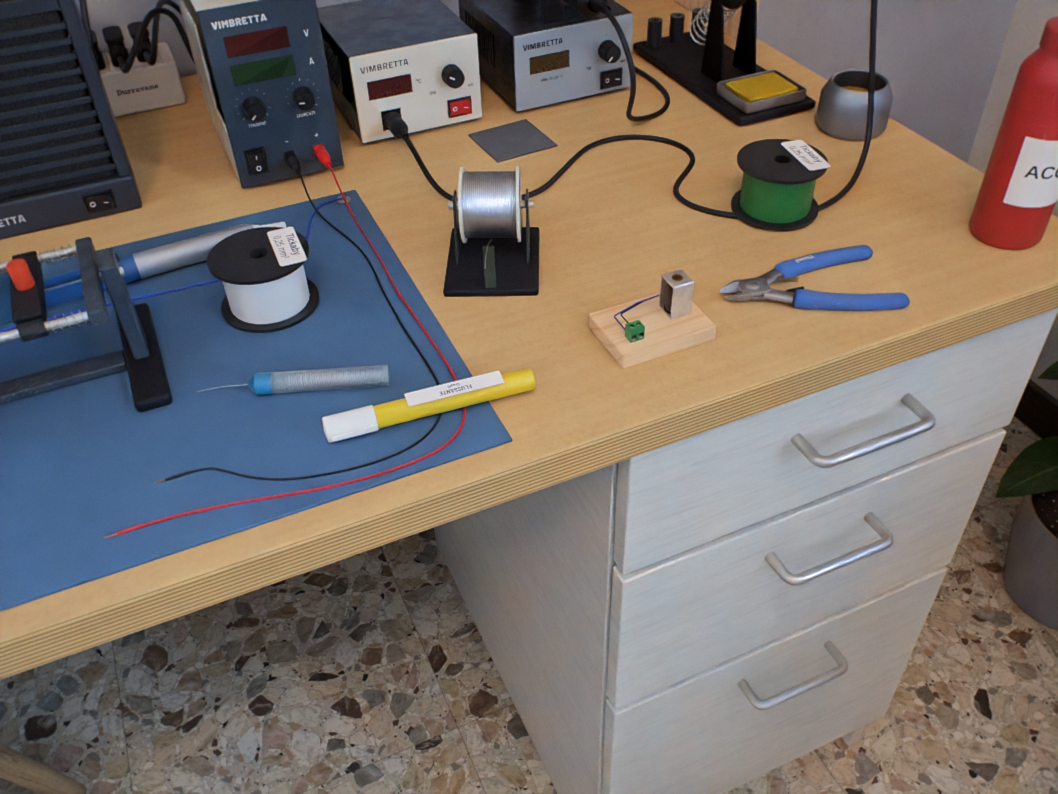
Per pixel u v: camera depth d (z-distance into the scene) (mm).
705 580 761
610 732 869
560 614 901
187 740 1238
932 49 1408
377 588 1412
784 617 861
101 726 1256
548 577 902
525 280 679
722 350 624
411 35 827
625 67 903
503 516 999
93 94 711
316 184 802
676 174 799
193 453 562
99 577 496
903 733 1220
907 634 1008
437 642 1340
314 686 1292
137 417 586
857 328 638
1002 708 1243
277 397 597
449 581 1418
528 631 1051
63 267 713
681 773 983
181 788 1190
